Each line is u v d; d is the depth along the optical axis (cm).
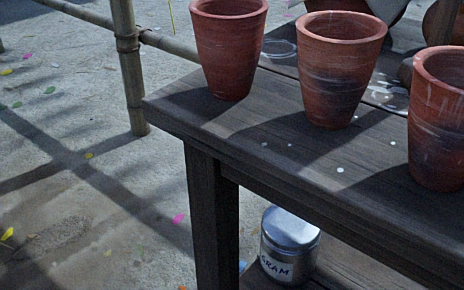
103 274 113.2
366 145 38.6
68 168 150.6
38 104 188.1
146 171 149.4
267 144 38.6
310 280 77.8
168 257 118.1
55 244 121.7
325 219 41.1
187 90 47.1
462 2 46.3
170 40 142.1
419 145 31.7
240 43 40.1
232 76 42.5
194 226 57.0
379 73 51.0
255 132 40.2
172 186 142.9
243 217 131.1
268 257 74.6
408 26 64.6
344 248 84.1
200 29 40.1
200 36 40.7
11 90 198.7
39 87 201.5
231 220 56.3
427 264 30.3
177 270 114.5
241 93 44.8
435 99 28.5
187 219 130.2
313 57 35.7
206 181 50.1
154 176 147.2
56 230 126.1
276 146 38.4
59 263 116.2
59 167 151.1
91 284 110.6
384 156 37.2
